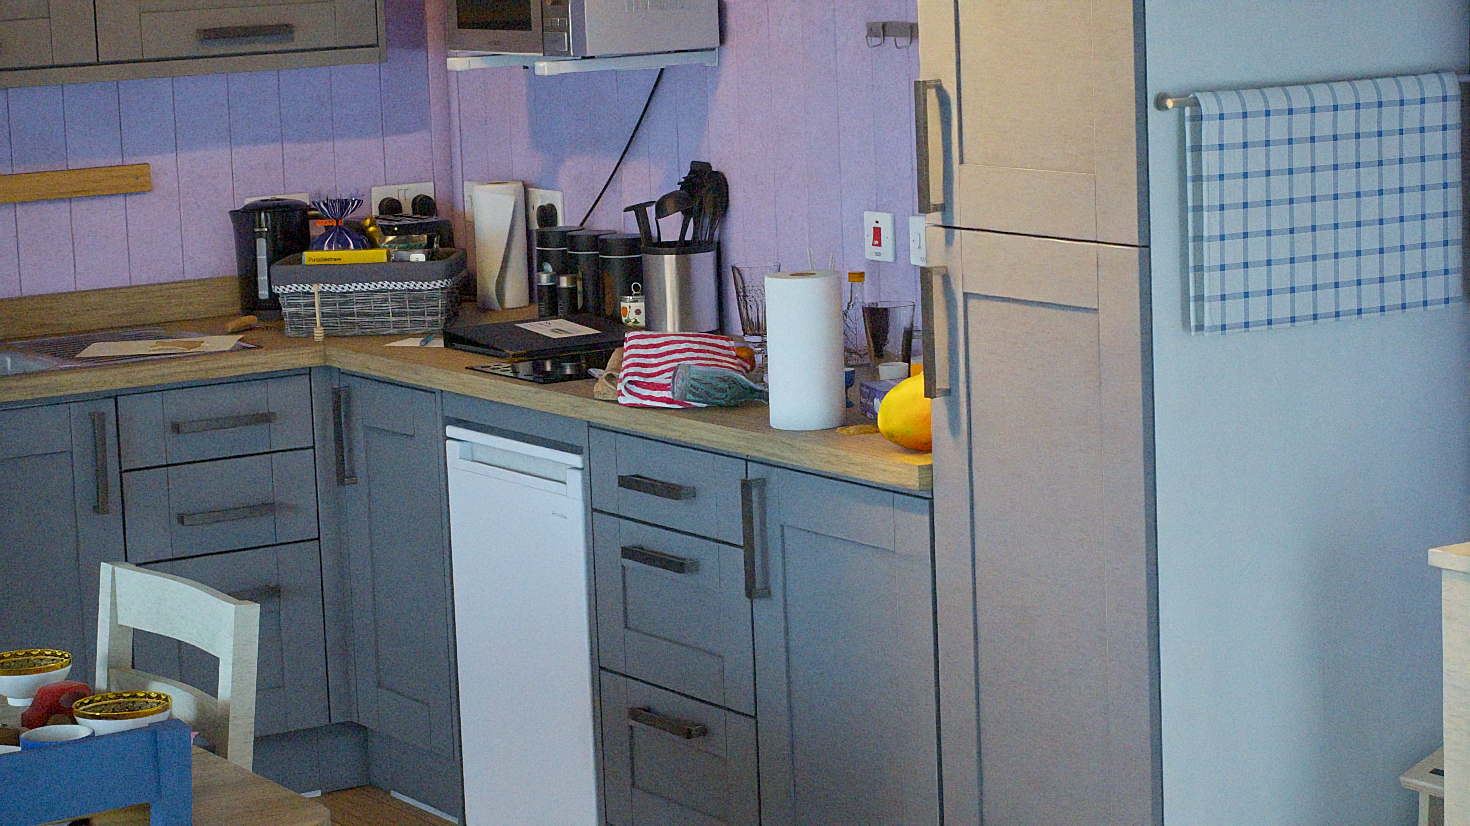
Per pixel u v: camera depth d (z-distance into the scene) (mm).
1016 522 5115
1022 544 5109
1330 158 4876
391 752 7075
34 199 7216
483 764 6599
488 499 6466
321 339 6997
